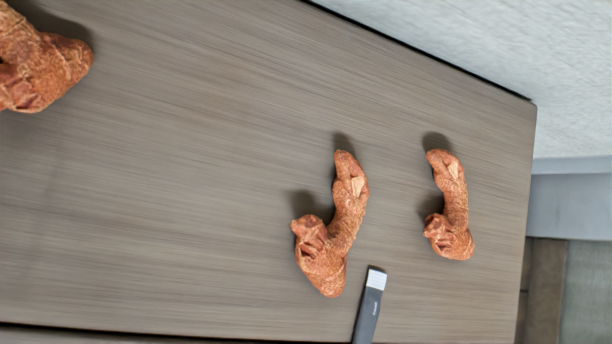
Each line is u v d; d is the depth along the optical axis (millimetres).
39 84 207
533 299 1765
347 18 337
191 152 263
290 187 297
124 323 237
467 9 307
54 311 218
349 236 302
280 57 298
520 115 426
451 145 377
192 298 258
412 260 349
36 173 218
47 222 219
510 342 404
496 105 409
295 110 302
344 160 305
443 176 355
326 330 306
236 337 273
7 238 209
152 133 251
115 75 242
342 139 321
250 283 278
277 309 287
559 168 1730
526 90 426
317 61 313
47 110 222
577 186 1717
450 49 365
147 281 245
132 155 245
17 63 204
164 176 254
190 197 261
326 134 314
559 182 1759
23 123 216
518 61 372
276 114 294
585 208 1684
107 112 238
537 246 1800
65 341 220
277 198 292
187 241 259
